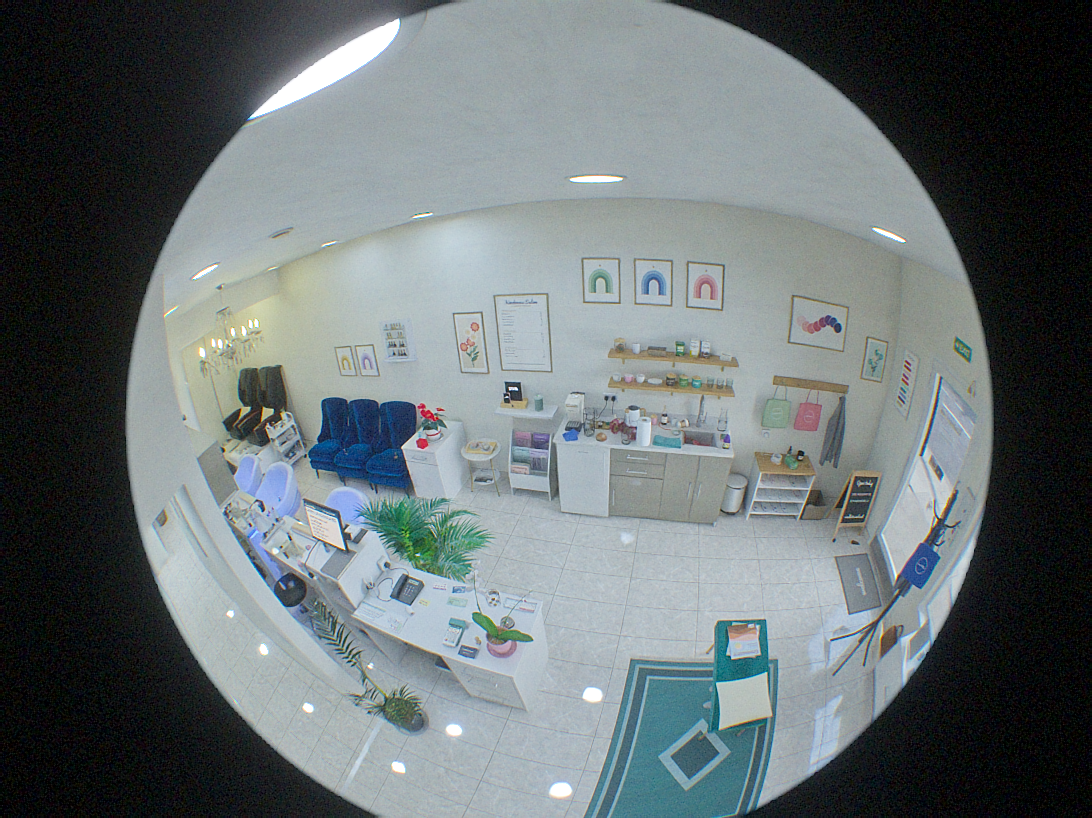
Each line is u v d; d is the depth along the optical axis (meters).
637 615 2.730
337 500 3.059
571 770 1.546
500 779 1.459
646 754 1.605
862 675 1.515
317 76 0.160
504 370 3.808
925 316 1.820
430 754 1.585
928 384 1.904
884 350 2.581
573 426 3.586
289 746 1.106
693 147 0.846
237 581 1.051
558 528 3.704
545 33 0.227
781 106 0.339
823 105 0.242
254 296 3.640
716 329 3.096
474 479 4.162
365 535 2.205
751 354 3.104
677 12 0.133
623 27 0.201
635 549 3.384
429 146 0.742
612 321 3.319
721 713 1.460
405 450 3.809
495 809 1.181
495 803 1.238
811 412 3.092
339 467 4.234
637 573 3.126
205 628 1.796
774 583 2.768
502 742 1.763
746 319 2.972
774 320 2.894
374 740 1.578
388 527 2.399
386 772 1.311
